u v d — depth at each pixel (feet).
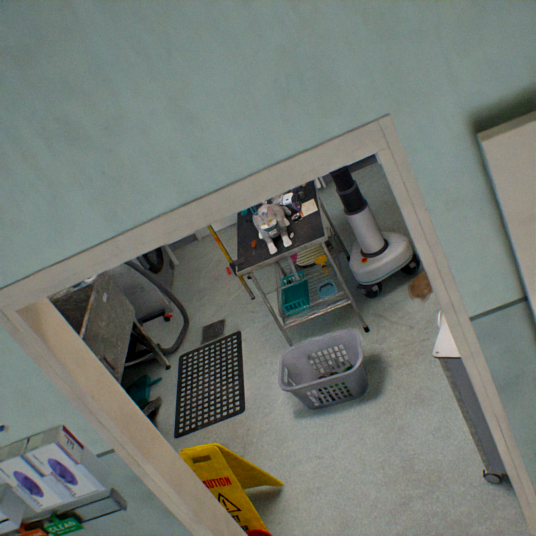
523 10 4.402
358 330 13.710
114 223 5.224
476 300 5.777
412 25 4.442
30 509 7.200
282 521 10.938
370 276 13.757
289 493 11.317
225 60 4.536
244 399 13.640
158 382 15.396
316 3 4.343
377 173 18.234
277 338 14.691
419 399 11.624
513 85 4.698
